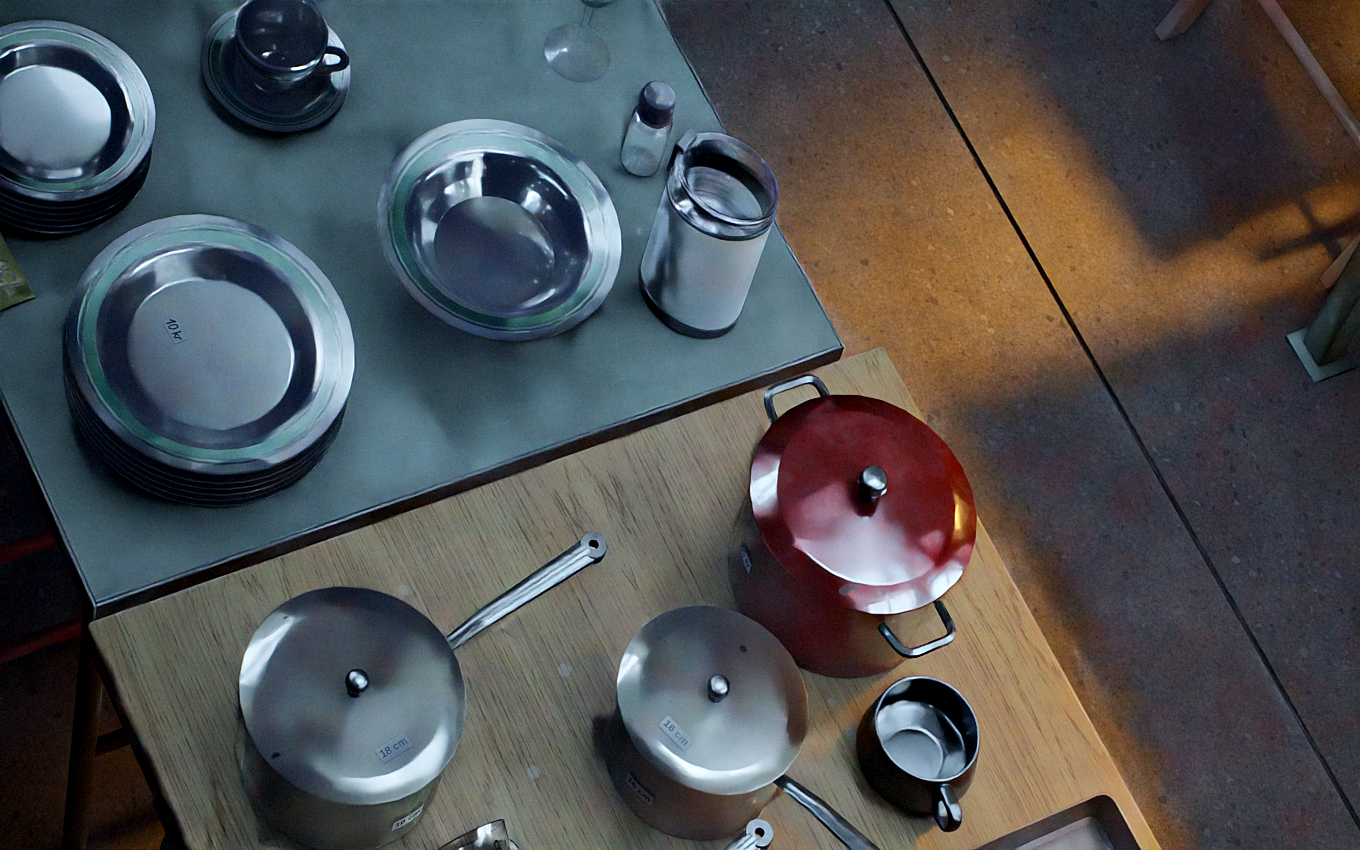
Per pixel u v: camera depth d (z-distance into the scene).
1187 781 4.141
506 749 3.024
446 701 2.922
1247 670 4.240
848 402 3.146
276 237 3.166
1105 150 4.571
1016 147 4.533
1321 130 4.689
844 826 2.969
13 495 3.905
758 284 3.371
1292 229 4.592
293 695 2.886
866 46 4.546
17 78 3.195
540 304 3.203
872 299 4.354
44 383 3.109
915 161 4.477
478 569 3.102
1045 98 4.586
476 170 3.258
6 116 3.172
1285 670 4.255
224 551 3.078
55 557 3.883
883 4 4.588
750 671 3.016
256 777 2.899
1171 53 4.682
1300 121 4.686
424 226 3.220
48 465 3.071
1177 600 4.261
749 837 2.924
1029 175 4.516
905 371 4.315
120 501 3.074
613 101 3.429
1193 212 4.561
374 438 3.174
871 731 3.075
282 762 2.857
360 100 3.348
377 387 3.200
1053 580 4.226
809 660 3.125
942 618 3.091
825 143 4.452
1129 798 3.170
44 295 3.152
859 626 3.073
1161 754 4.149
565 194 3.261
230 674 2.988
